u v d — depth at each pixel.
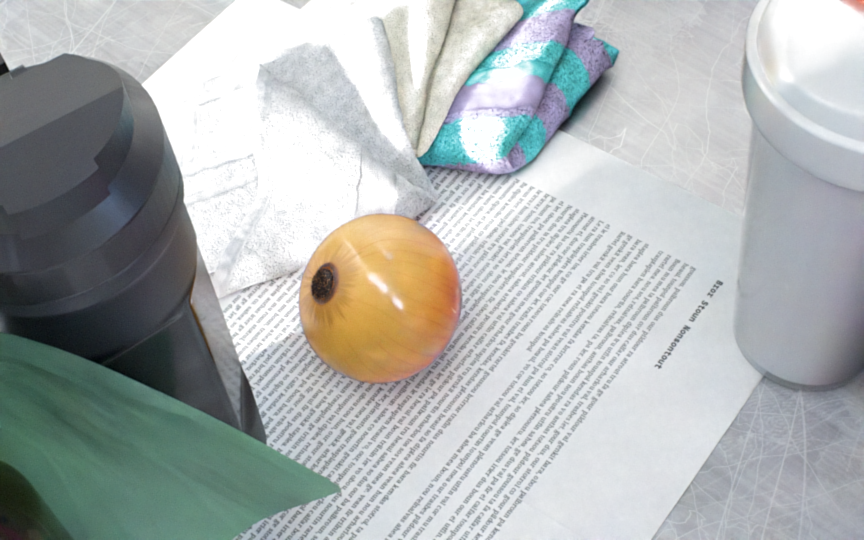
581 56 0.721
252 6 0.806
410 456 0.609
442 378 0.633
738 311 0.604
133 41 0.801
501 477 0.598
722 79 0.729
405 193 0.672
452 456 0.607
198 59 0.783
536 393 0.622
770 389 0.610
